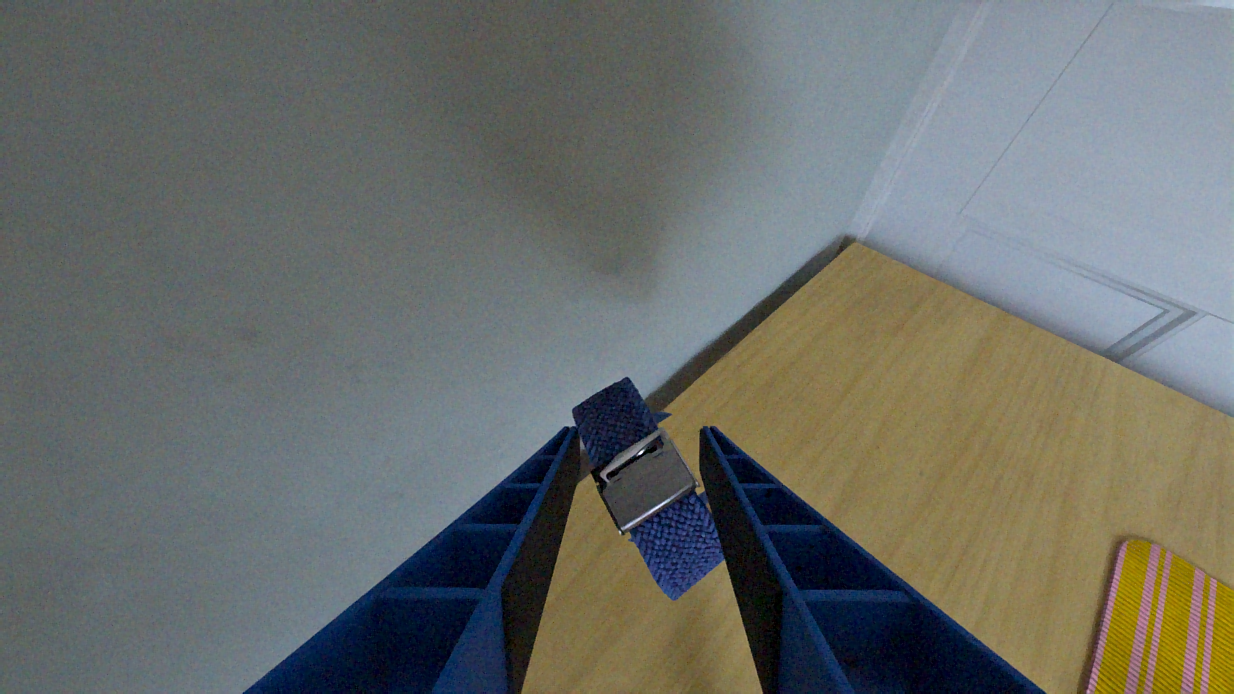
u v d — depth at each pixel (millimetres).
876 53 363
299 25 107
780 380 442
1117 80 446
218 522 173
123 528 148
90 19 86
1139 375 447
